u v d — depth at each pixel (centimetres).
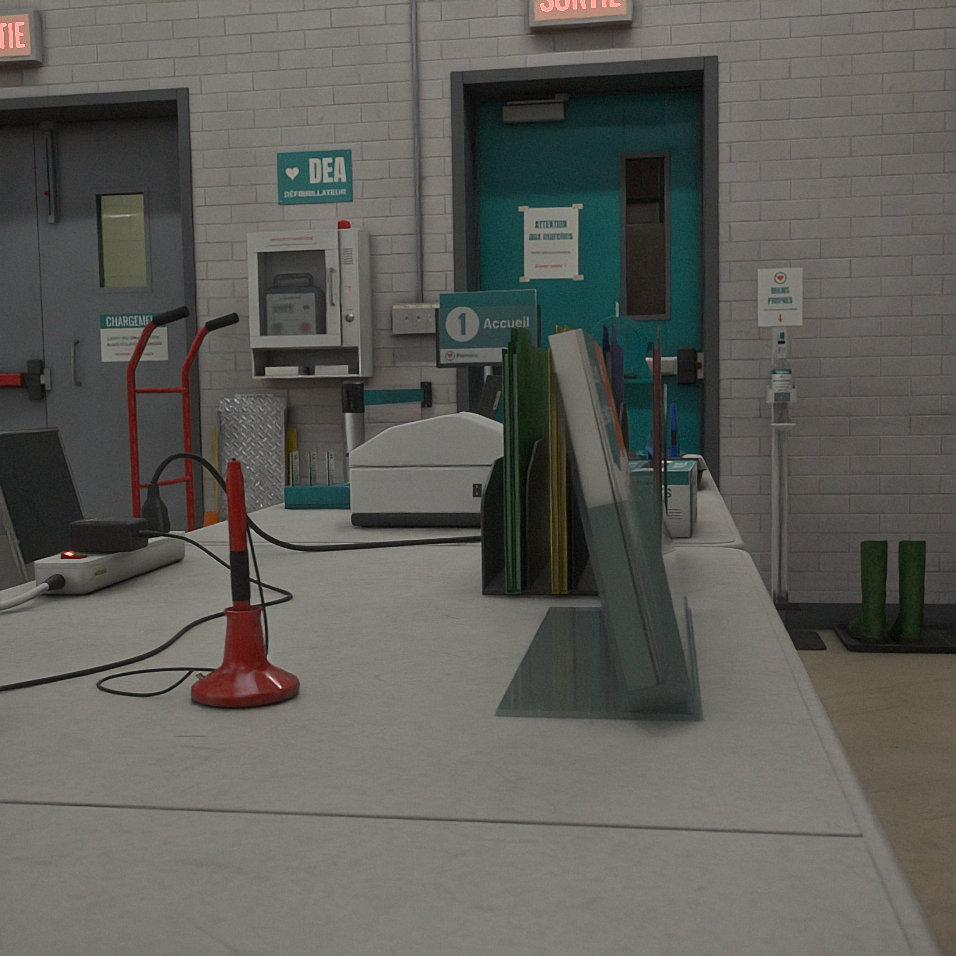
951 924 203.3
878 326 434.8
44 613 105.1
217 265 472.4
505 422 107.8
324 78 459.7
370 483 164.0
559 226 473.5
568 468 109.7
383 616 100.8
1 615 104.6
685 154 463.8
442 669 81.5
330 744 64.8
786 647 87.0
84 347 509.7
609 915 43.3
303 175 463.7
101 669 82.8
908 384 434.8
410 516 163.5
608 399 85.0
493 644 89.1
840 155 432.2
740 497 447.5
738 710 70.0
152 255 501.7
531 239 475.7
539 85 455.2
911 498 437.8
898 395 435.6
